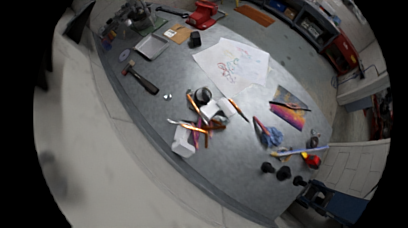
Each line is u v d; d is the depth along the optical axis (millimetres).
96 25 571
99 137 156
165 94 489
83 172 70
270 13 1788
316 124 479
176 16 607
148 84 488
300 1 942
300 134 472
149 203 141
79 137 100
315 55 1604
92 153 113
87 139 119
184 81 516
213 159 461
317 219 457
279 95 501
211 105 460
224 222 241
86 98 175
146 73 527
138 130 379
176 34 565
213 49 543
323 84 1489
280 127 480
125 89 515
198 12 510
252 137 474
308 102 500
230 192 434
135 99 505
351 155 582
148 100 503
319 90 1466
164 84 515
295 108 477
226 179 445
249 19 1706
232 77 517
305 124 480
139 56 549
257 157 460
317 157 363
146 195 154
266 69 526
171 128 482
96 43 508
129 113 402
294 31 1702
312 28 1338
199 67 527
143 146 322
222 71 522
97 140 145
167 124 484
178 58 538
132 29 596
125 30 611
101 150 140
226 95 489
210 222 209
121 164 166
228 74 519
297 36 1675
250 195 429
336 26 769
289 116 484
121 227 56
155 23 586
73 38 151
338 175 637
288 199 414
